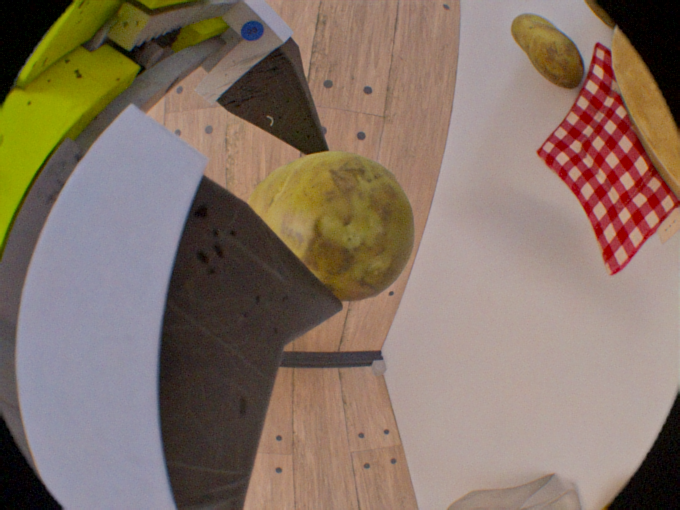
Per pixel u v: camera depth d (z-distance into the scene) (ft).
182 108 0.715
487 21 0.399
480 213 0.740
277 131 0.287
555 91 0.289
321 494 0.786
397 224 0.186
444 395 0.839
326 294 0.187
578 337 0.303
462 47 0.627
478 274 0.748
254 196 0.314
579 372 0.269
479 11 0.402
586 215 0.301
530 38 0.196
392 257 0.199
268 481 0.812
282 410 1.256
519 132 0.490
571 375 0.292
